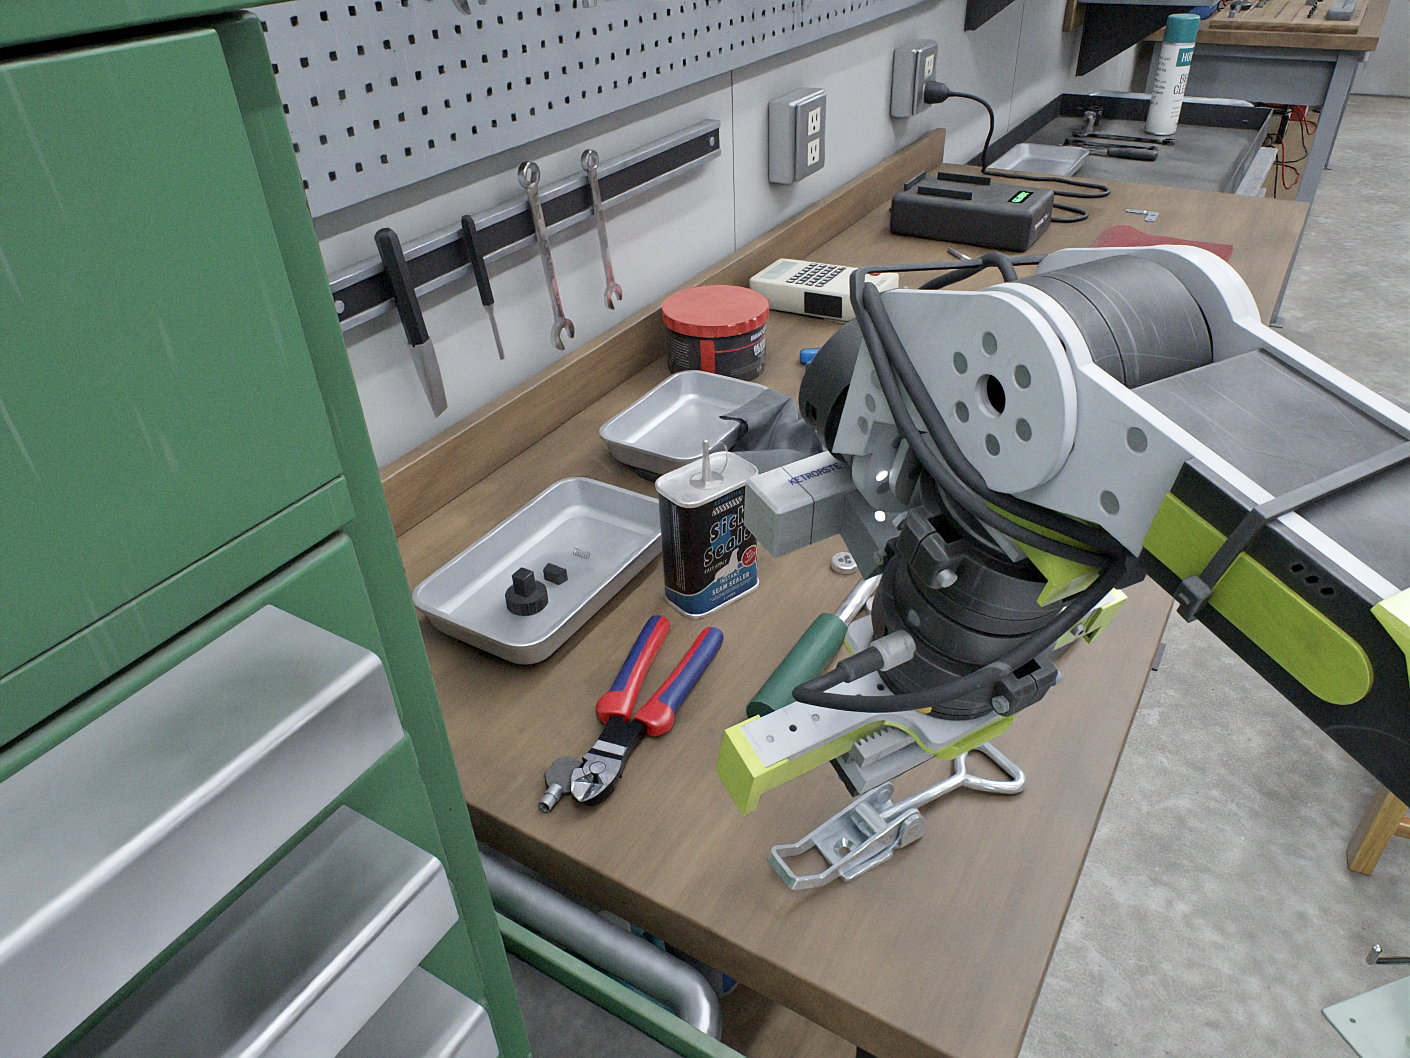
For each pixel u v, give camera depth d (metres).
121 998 0.207
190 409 0.184
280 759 0.182
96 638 0.181
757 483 0.386
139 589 0.185
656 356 1.153
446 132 0.802
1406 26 5.874
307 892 0.228
